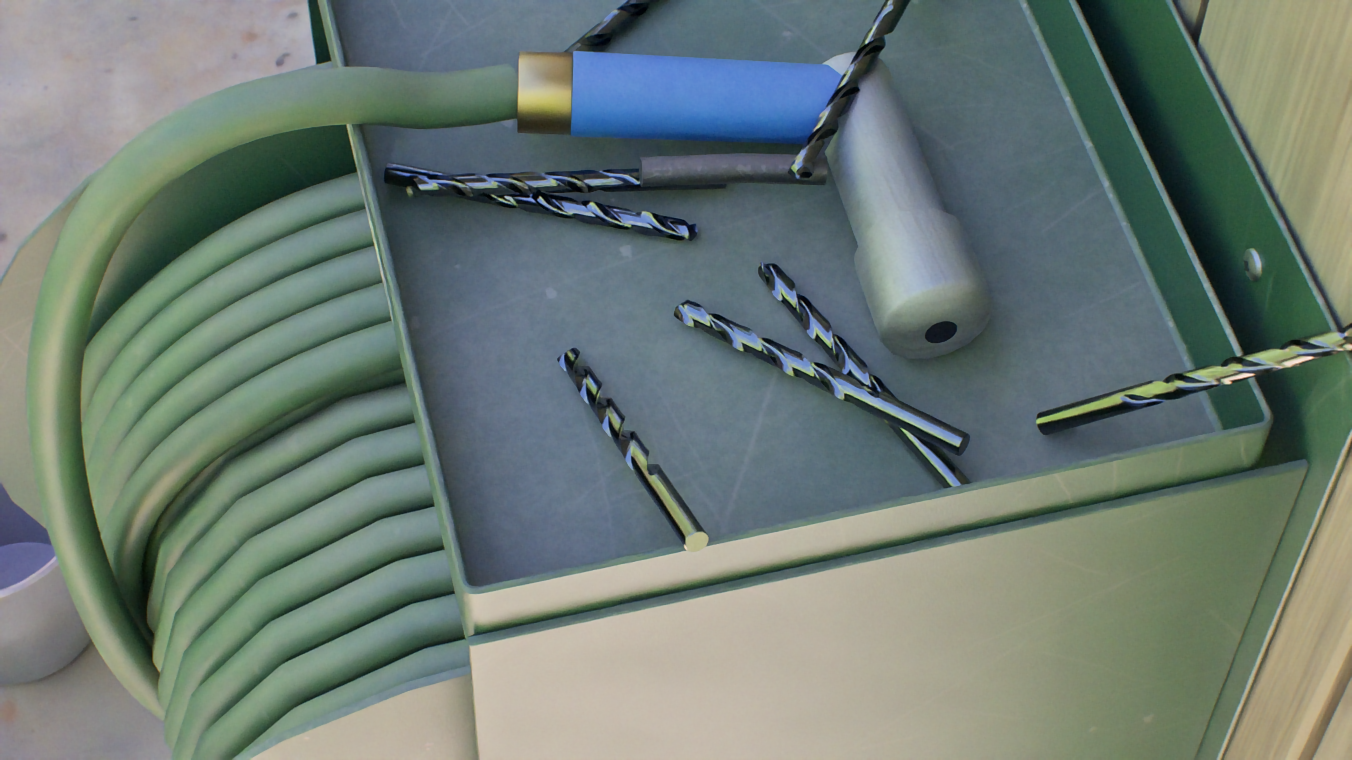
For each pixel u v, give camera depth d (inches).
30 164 93.24
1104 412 33.71
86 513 41.06
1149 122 37.06
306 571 40.29
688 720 35.16
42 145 93.79
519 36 38.82
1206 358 34.68
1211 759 39.95
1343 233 31.62
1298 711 36.37
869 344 35.39
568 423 34.56
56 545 41.62
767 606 33.07
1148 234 35.98
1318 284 32.69
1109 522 33.53
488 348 35.30
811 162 35.74
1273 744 37.64
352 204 42.84
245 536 41.65
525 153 37.42
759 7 39.22
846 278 36.08
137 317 44.19
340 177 43.08
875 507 32.07
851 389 34.18
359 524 40.51
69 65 96.16
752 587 32.56
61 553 41.74
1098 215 36.80
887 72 36.92
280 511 41.36
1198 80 34.85
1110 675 37.38
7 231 91.36
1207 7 35.16
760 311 35.72
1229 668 38.25
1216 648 37.54
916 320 34.06
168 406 42.51
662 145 37.54
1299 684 36.12
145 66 96.16
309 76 35.09
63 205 43.09
